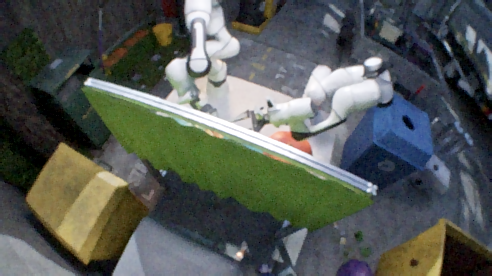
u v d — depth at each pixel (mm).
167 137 740
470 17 2102
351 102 732
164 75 2380
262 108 815
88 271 1273
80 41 1922
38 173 1831
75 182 1181
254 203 964
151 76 2373
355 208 630
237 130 613
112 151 1969
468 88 1243
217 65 1132
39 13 1180
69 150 1296
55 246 1241
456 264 1215
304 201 751
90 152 1957
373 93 678
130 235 1555
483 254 955
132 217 1480
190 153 763
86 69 1559
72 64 1237
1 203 1031
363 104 716
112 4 2013
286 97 1385
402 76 1923
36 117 1349
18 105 1115
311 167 581
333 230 1762
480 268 1069
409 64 1743
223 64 1166
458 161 2155
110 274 1535
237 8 3129
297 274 1616
